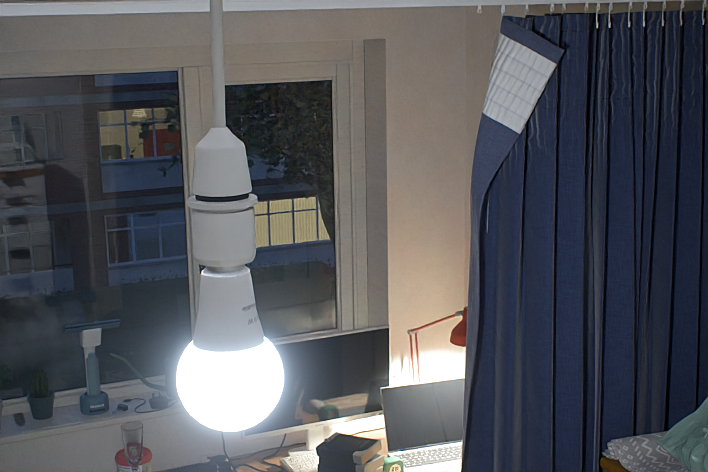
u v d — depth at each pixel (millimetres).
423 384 3604
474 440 2334
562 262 2252
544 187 2163
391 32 3547
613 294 2352
